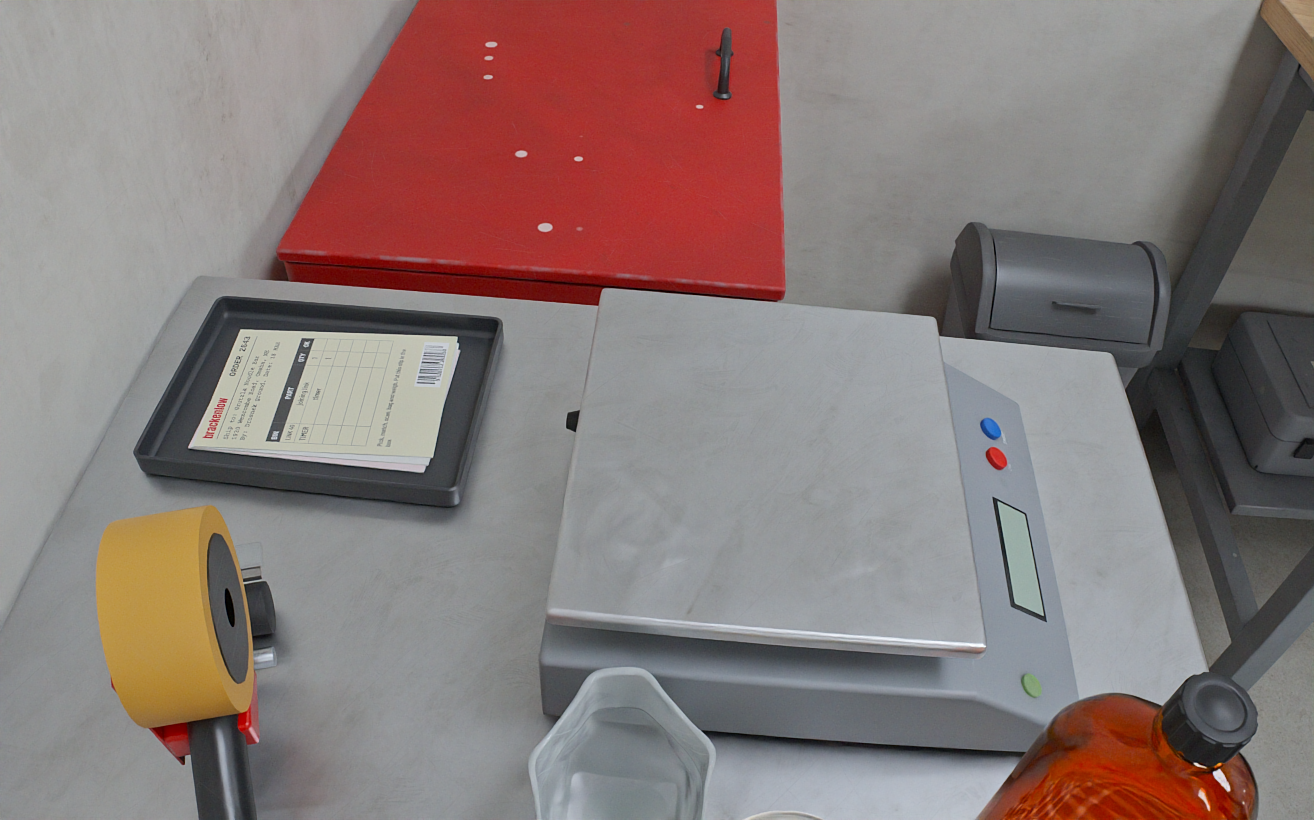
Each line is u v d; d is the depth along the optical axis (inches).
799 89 63.77
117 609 17.07
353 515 26.23
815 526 21.12
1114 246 62.94
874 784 21.61
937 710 20.49
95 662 22.81
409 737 22.03
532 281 35.73
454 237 36.25
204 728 19.49
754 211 37.94
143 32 28.02
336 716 22.29
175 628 17.20
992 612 21.89
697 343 24.84
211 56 32.53
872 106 64.10
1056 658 22.12
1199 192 65.76
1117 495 27.52
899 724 21.03
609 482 21.76
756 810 21.16
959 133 64.80
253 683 21.02
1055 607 23.24
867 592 20.01
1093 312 61.32
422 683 22.98
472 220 36.98
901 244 71.59
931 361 24.70
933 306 75.30
